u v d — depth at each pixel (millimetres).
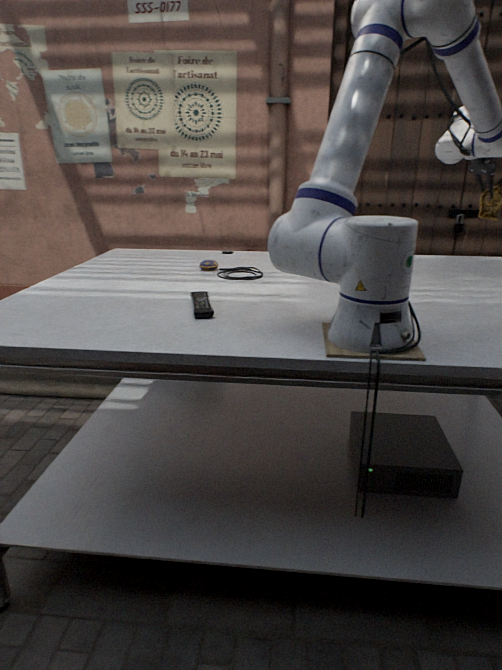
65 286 1608
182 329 1198
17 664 1294
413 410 2160
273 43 2161
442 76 2293
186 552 1370
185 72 2316
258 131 2381
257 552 1371
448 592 1517
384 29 1098
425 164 2442
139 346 1086
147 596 1499
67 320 1263
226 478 1691
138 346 1086
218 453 1836
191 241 2617
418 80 2309
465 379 1009
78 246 2691
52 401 2712
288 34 2216
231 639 1363
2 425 2471
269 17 2199
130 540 1413
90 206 2601
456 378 1011
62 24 2293
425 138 2398
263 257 2110
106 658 1309
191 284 1639
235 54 2267
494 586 1263
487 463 1780
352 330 1034
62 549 1383
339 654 1321
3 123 2486
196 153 2447
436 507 1552
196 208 2549
